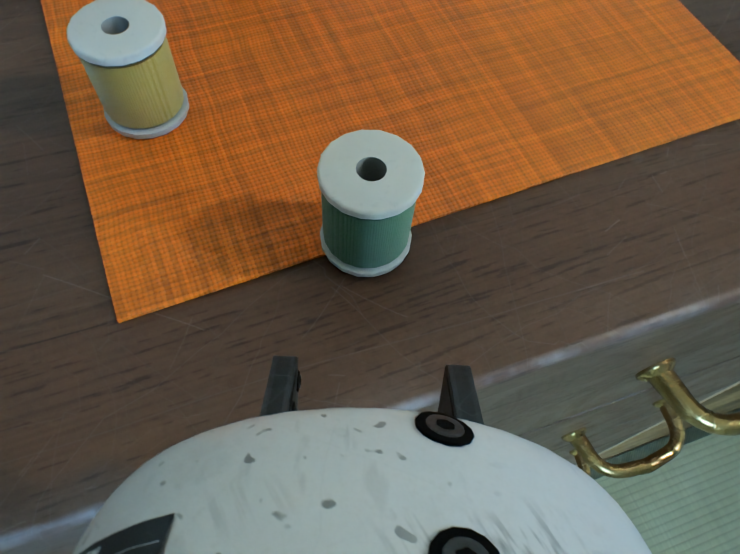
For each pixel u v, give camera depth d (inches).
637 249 7.93
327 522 2.10
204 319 7.12
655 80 9.44
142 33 7.26
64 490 6.12
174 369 6.80
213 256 7.48
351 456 2.38
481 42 9.67
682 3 10.53
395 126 8.69
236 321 7.13
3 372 6.69
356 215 6.21
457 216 8.04
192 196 7.91
